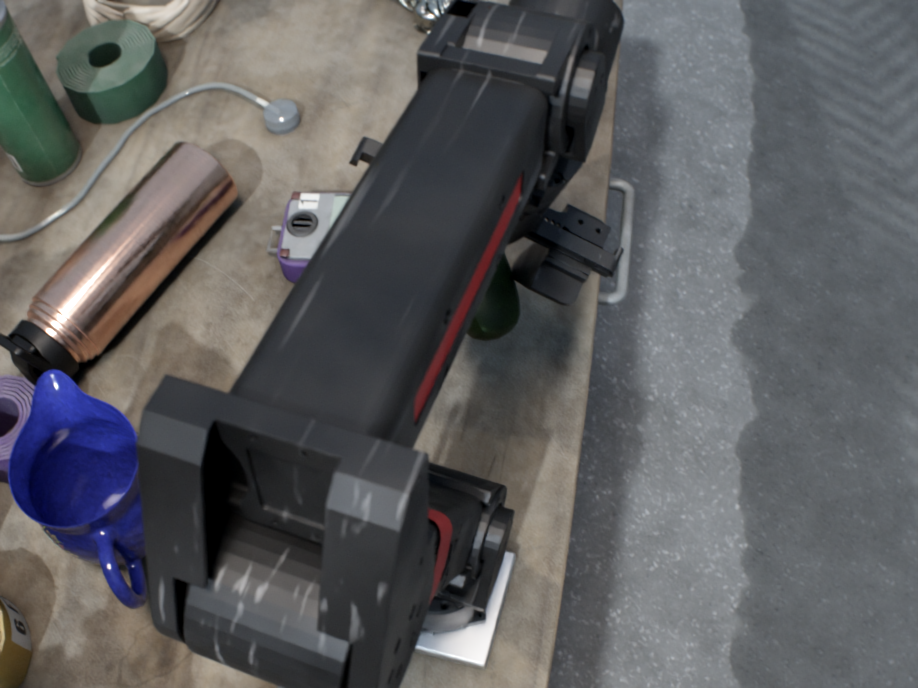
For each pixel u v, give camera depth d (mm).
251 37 956
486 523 567
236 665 340
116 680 713
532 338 776
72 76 905
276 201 865
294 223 810
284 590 323
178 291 841
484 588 600
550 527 714
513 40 388
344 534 281
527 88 372
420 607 350
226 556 330
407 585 309
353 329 309
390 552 278
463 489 558
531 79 371
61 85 969
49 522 715
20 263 880
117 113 921
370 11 949
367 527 276
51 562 758
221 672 705
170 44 969
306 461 287
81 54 917
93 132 934
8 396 766
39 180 905
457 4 407
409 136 359
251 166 886
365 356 302
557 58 374
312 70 925
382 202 340
